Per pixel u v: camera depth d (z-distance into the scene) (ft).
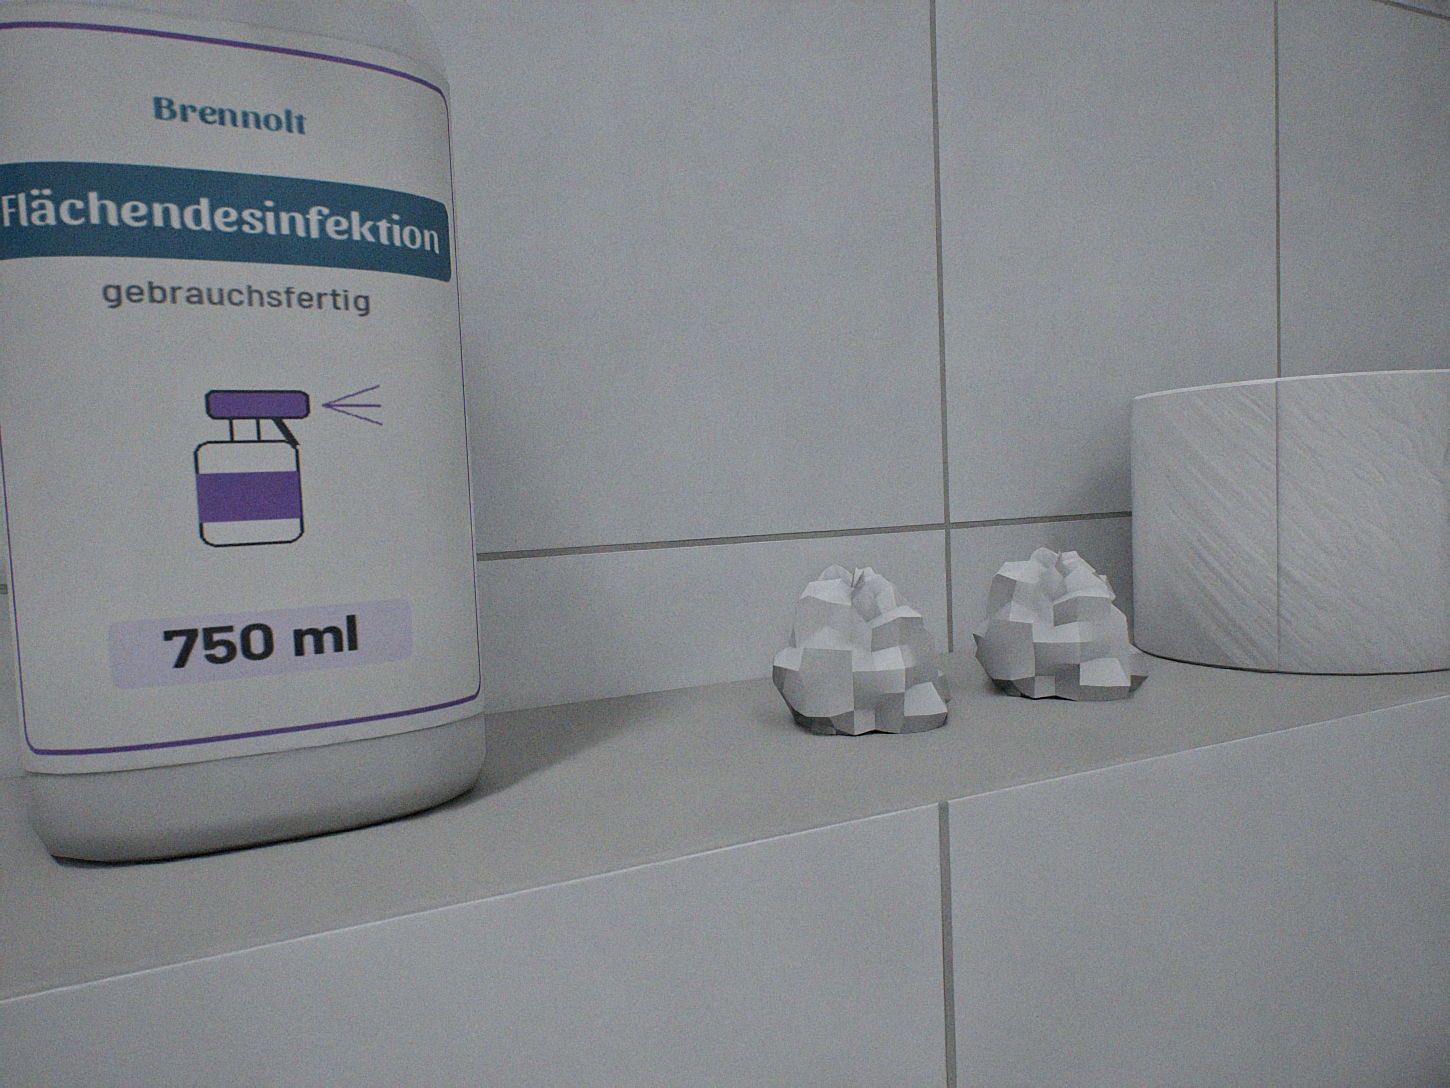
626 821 0.688
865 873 0.686
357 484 0.674
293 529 0.656
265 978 0.526
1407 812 0.948
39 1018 0.483
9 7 0.594
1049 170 1.366
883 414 1.265
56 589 0.616
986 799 0.729
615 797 0.743
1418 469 1.042
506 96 1.049
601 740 0.917
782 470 1.206
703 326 1.154
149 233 0.616
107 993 0.495
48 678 0.620
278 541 0.652
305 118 0.650
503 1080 0.583
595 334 1.100
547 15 1.064
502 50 1.045
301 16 0.648
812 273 1.213
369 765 0.685
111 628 0.620
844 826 0.677
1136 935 0.800
